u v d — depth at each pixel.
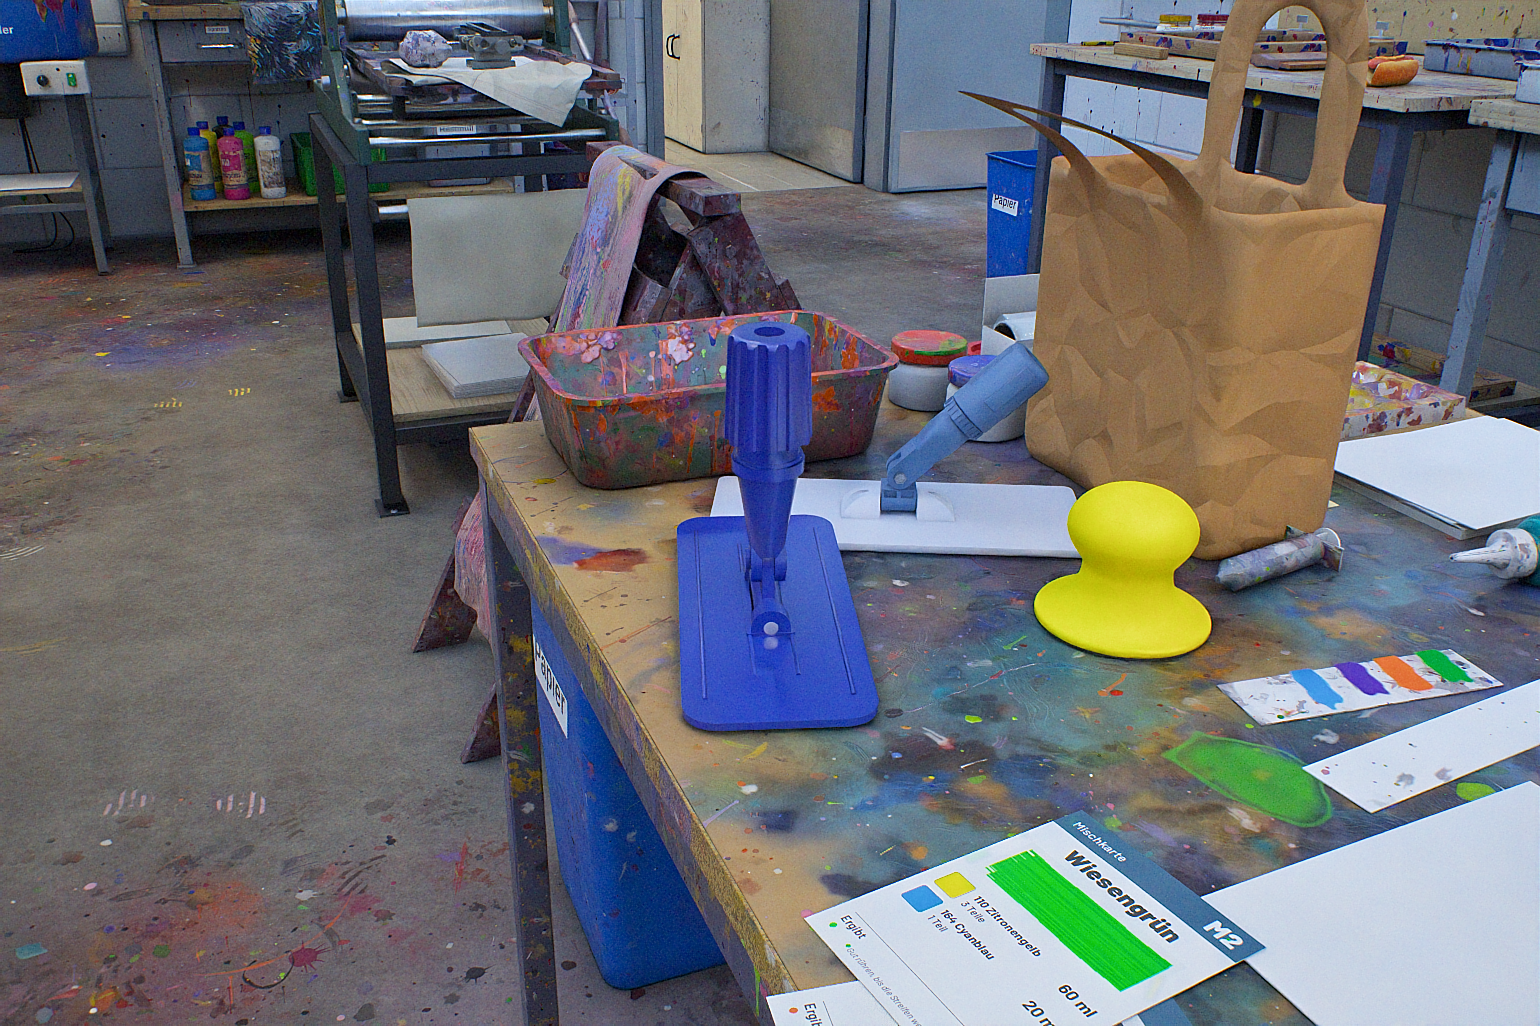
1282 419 0.825
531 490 0.941
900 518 0.888
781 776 0.628
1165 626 0.742
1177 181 0.789
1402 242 3.278
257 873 1.692
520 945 1.240
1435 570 0.842
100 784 1.861
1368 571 0.839
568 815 1.532
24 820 1.785
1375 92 2.392
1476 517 0.892
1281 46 2.917
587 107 2.726
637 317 1.809
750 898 0.549
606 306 1.899
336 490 2.834
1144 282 0.863
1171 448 0.859
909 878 0.561
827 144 6.508
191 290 4.347
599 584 0.808
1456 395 1.108
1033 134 6.228
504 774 1.176
